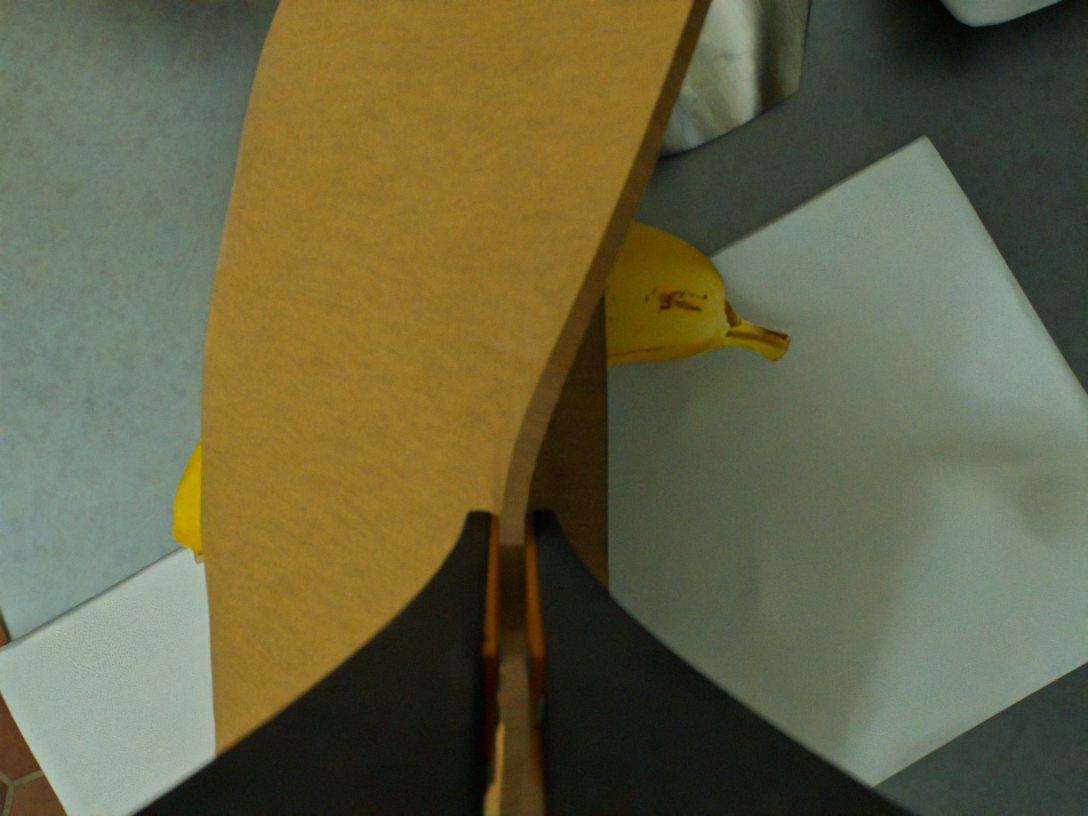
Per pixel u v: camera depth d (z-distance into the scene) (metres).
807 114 0.272
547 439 0.231
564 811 0.070
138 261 0.267
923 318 0.264
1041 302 0.268
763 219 0.269
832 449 0.262
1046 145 0.272
